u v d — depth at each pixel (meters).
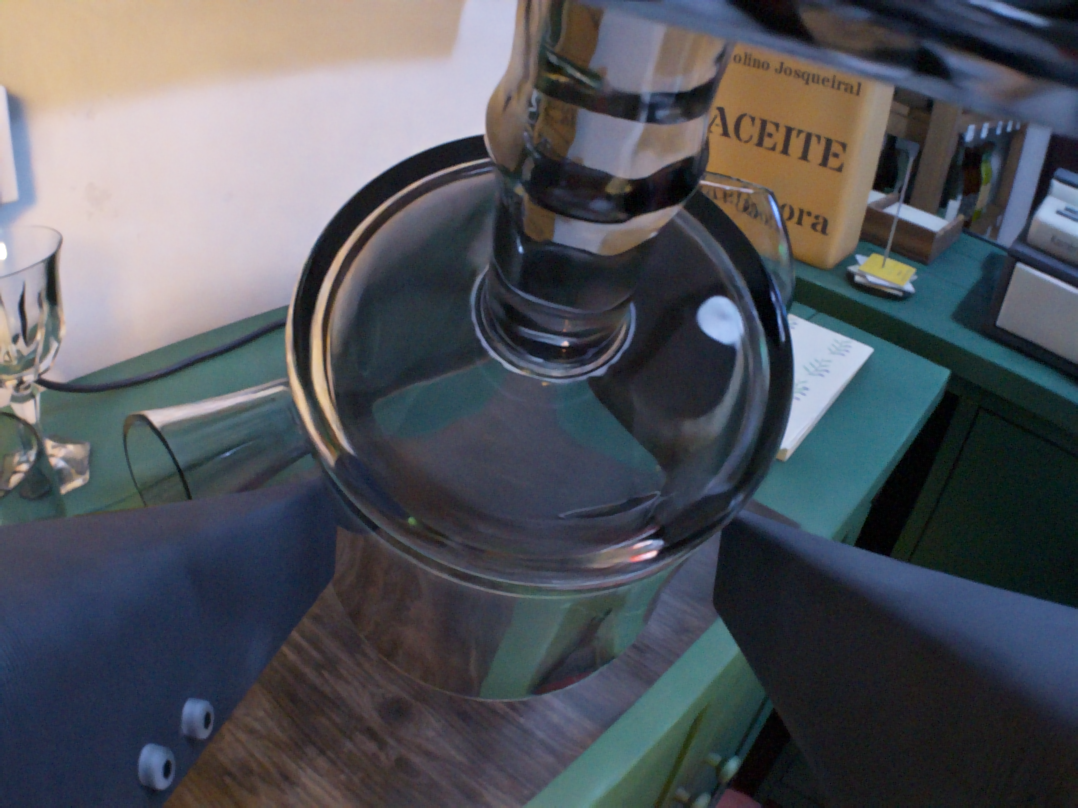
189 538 0.063
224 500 0.082
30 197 0.465
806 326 0.733
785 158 0.835
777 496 0.510
